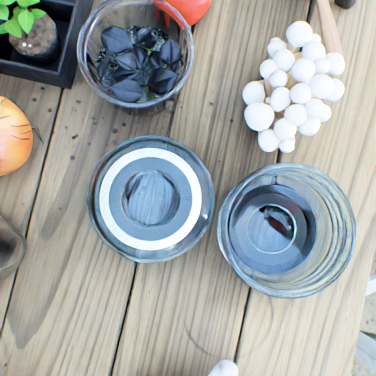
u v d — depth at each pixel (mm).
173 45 391
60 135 438
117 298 429
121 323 428
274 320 428
